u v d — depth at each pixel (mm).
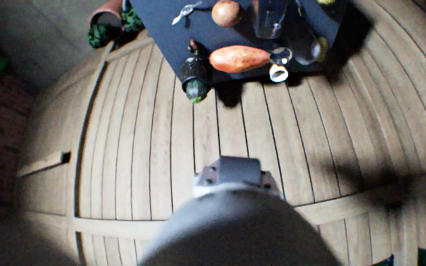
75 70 965
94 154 668
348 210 477
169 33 367
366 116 603
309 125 612
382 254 453
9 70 541
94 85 765
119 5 640
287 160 583
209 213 59
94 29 561
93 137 699
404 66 402
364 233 487
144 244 537
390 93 523
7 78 542
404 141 497
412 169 465
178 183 592
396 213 486
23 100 791
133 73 798
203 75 468
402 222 447
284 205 75
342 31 706
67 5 486
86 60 971
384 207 501
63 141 733
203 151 617
